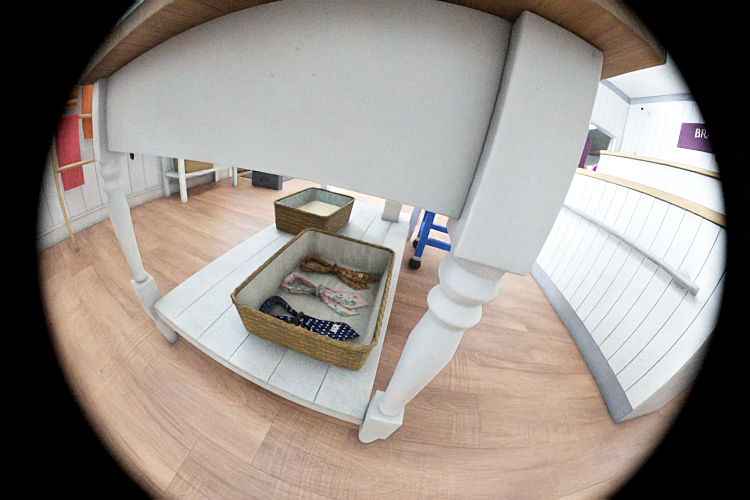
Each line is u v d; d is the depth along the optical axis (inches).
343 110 4.93
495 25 3.20
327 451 14.41
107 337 13.02
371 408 11.90
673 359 10.35
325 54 4.29
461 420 19.27
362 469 13.41
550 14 2.17
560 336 34.56
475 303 6.03
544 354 29.84
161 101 5.41
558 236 49.50
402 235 44.50
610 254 29.79
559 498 8.38
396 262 34.42
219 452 10.74
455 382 24.19
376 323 16.80
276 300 20.31
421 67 4.13
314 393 13.90
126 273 22.70
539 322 38.11
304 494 10.10
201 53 4.41
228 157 6.07
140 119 5.94
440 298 6.83
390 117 4.83
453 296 6.27
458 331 6.93
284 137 5.49
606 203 32.62
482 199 4.56
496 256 5.06
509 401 21.64
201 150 6.13
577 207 42.98
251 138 5.65
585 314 32.85
